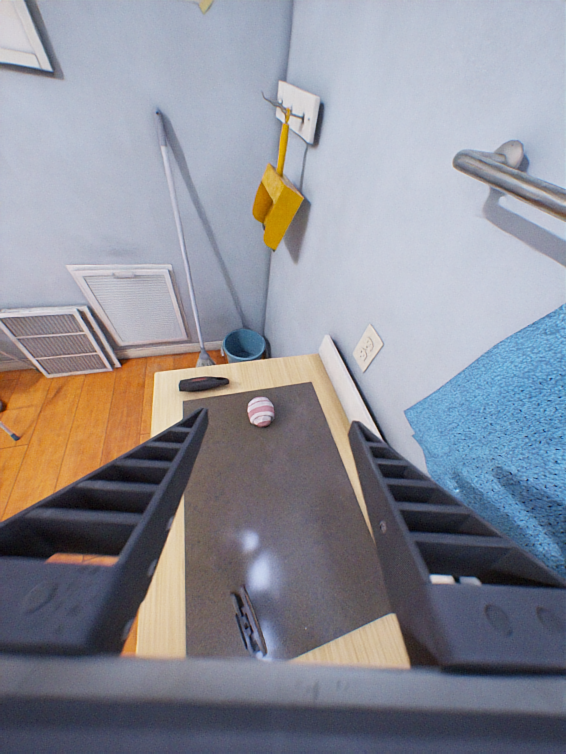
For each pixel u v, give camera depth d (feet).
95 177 3.113
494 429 0.784
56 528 0.208
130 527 0.206
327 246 2.417
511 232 0.960
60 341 4.746
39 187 3.058
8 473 4.055
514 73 0.891
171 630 1.294
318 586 1.477
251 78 2.777
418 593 0.189
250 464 1.858
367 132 1.664
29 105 2.544
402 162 1.417
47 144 2.790
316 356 2.660
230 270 4.639
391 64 1.404
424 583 0.185
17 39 2.220
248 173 3.485
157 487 0.234
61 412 4.786
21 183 2.990
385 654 1.348
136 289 4.418
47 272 3.864
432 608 0.174
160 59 2.519
